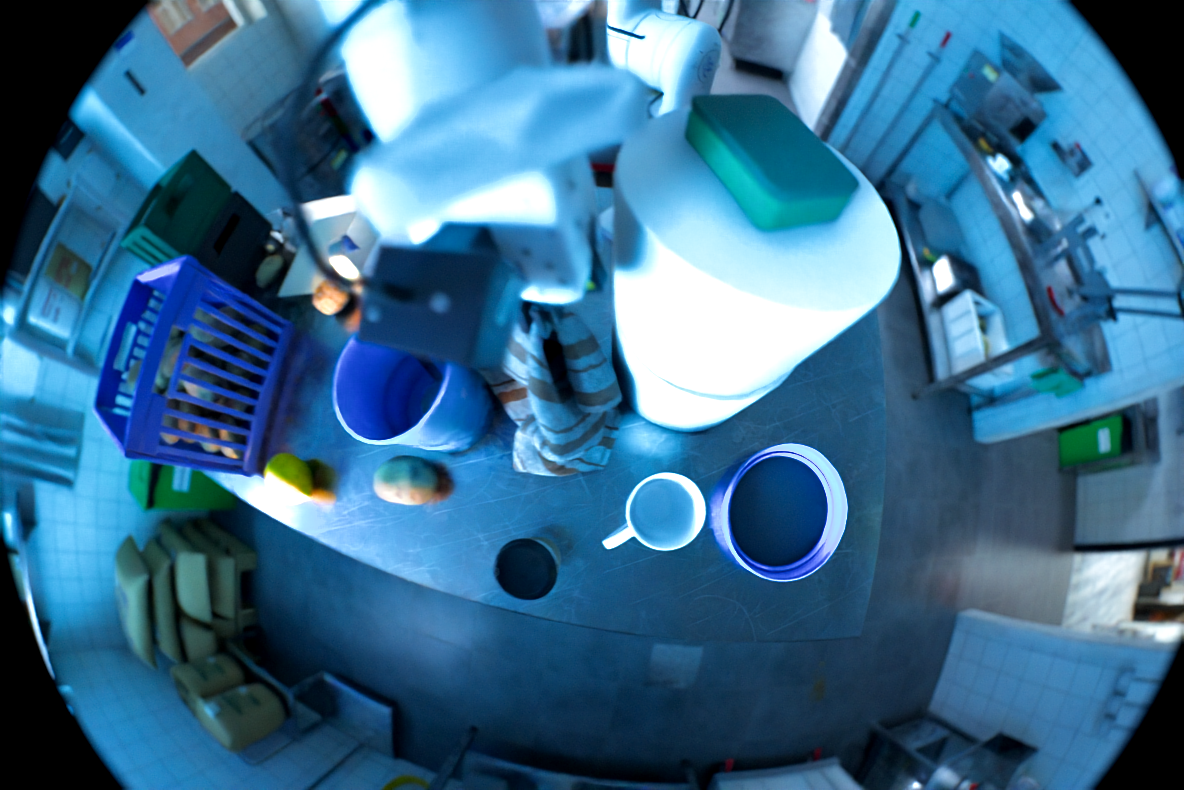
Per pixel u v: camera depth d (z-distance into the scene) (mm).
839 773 785
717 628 398
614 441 451
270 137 877
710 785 891
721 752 1036
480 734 1062
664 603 407
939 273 1291
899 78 902
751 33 1656
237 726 472
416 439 313
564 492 441
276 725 669
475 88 75
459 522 431
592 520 433
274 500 431
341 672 1099
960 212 1365
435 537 426
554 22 811
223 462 363
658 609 406
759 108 150
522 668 1151
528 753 1044
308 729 837
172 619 611
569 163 121
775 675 1125
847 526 424
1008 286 1074
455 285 123
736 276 157
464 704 1099
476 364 128
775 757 1009
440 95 74
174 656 531
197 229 353
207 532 1095
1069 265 614
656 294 198
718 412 341
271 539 1240
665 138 182
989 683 701
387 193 67
